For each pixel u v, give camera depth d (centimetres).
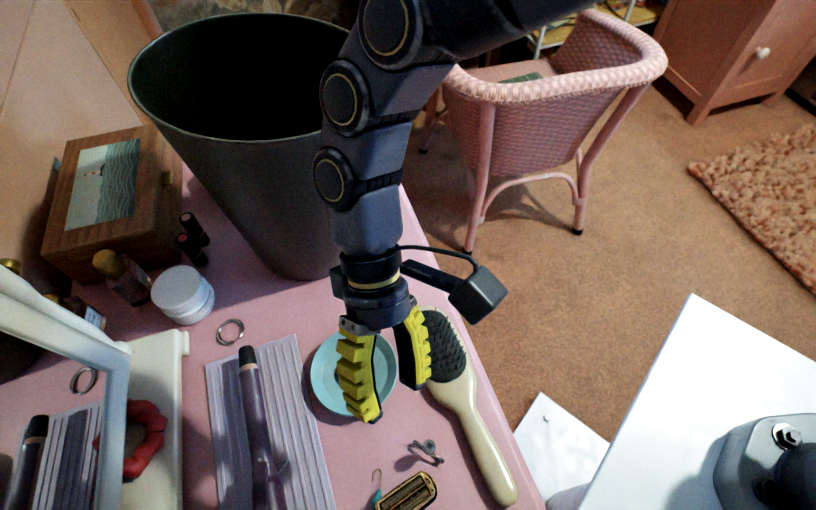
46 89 77.2
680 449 47.7
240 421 52.7
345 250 31.6
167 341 56.1
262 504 42.5
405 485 39.4
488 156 122.2
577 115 117.5
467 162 140.3
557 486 113.3
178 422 51.0
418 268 29.6
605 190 170.2
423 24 21.1
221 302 62.2
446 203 169.0
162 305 56.3
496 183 174.0
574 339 136.8
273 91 58.2
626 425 49.2
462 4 19.3
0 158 60.5
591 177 174.2
